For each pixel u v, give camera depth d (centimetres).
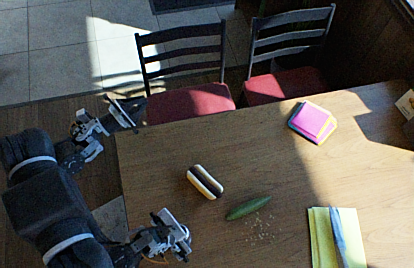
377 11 165.7
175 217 116.2
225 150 129.0
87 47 247.5
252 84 176.4
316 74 181.0
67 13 263.2
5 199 66.6
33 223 64.5
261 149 129.7
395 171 127.1
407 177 126.0
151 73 159.5
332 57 211.4
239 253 111.3
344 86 205.3
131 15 264.3
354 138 133.2
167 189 120.9
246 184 122.7
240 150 129.2
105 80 233.9
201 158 127.1
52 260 64.9
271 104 139.7
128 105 98.4
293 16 155.4
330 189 122.9
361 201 121.1
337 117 137.7
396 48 158.3
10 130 213.1
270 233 114.7
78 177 199.8
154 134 131.3
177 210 117.4
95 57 243.3
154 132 131.7
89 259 64.3
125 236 87.2
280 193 121.5
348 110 139.4
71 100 225.2
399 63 158.4
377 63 173.1
